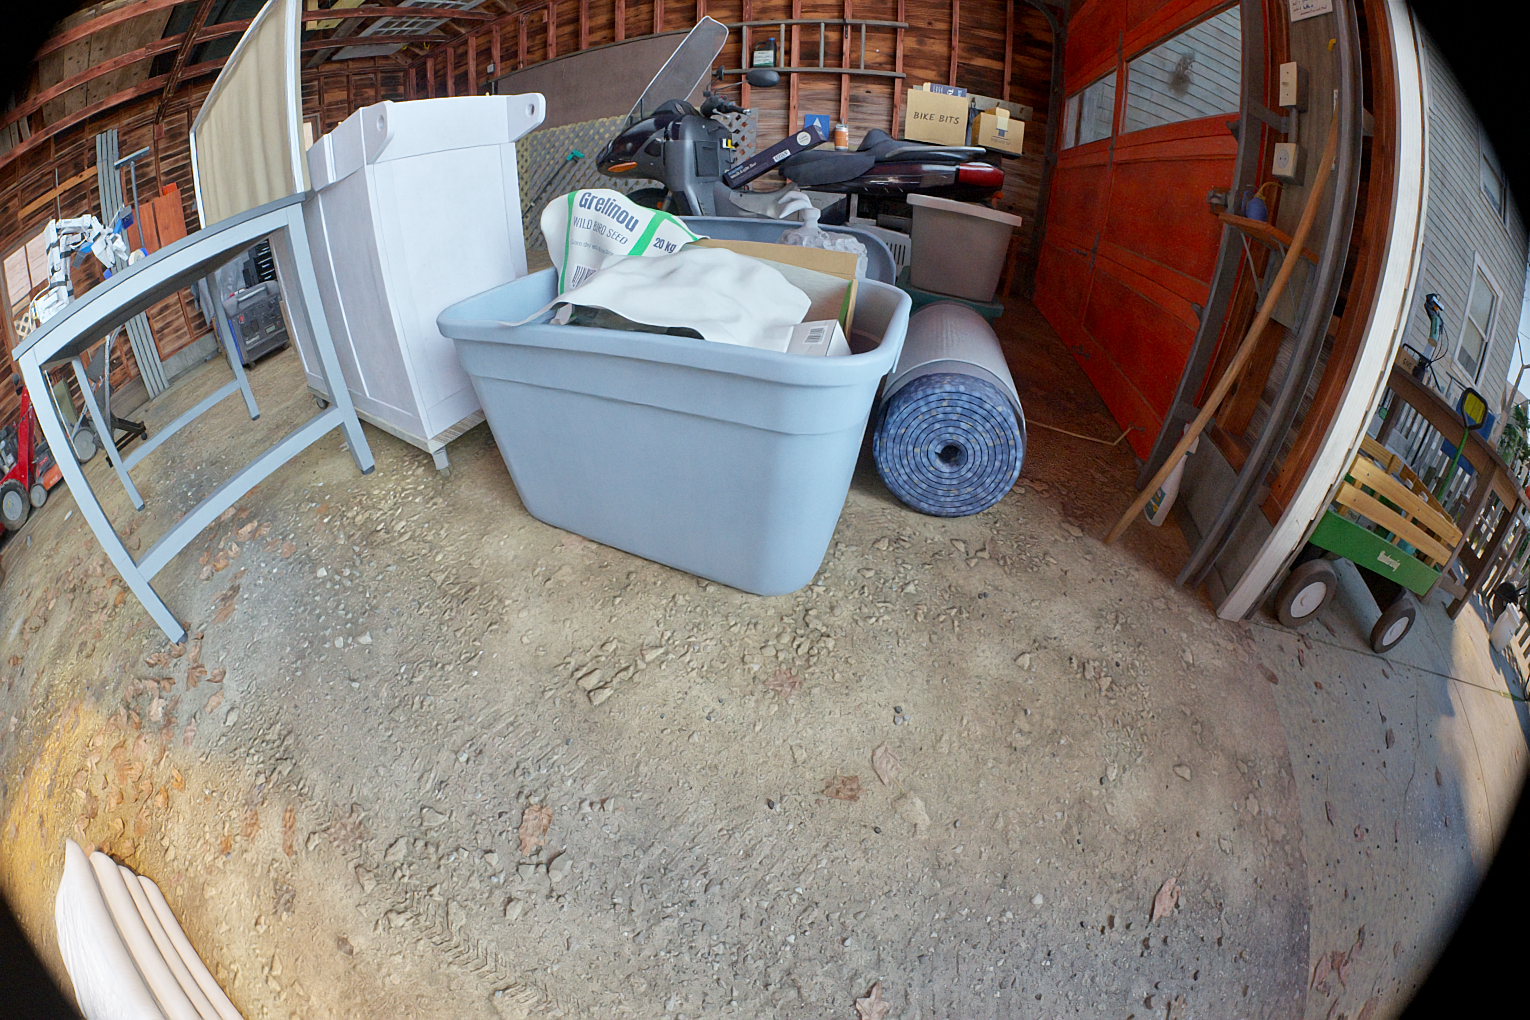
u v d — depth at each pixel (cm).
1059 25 178.1
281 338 224.3
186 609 64.9
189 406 174.2
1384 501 59.6
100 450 142.7
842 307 84.4
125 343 172.5
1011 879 43.1
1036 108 233.4
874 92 273.9
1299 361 44.4
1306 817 31.9
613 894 44.1
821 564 88.2
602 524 84.9
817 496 65.1
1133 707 59.9
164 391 218.3
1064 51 189.3
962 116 156.7
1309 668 55.6
